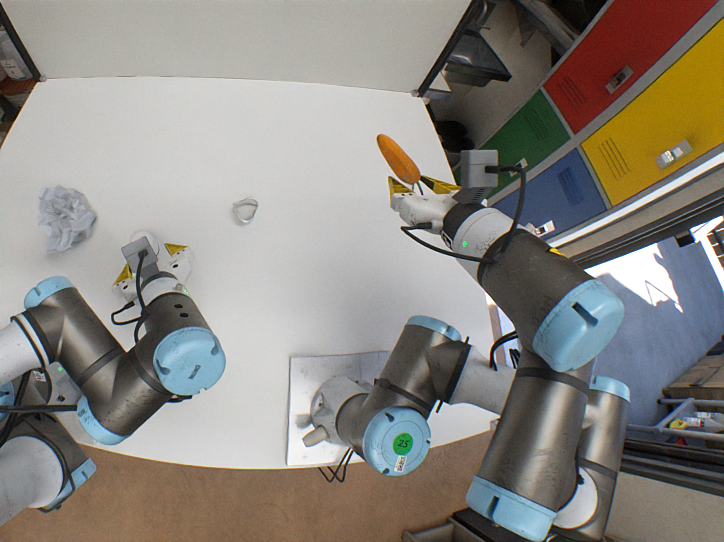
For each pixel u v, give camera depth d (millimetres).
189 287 546
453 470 751
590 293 89
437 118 1854
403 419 240
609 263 1173
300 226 614
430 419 368
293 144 735
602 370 799
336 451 350
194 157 717
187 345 209
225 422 402
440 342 294
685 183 323
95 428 192
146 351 227
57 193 639
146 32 747
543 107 826
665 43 318
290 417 393
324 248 584
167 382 199
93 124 782
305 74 836
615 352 828
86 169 700
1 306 503
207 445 378
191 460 362
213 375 214
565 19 793
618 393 111
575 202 660
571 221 669
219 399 426
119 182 679
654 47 353
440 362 272
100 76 892
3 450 201
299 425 384
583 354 84
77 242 594
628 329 874
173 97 832
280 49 769
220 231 612
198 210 639
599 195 565
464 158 223
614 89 508
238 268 567
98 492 792
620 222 585
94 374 217
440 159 702
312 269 560
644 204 451
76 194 614
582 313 90
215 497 809
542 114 832
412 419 238
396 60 749
